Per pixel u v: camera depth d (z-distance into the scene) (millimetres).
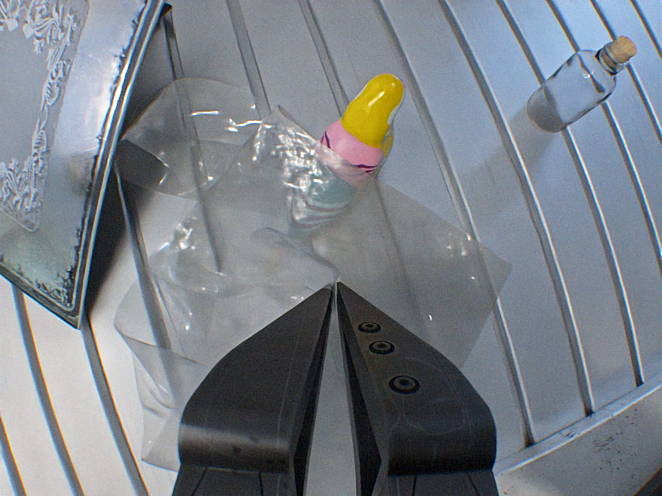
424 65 273
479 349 251
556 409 249
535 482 225
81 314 232
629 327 261
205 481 53
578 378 263
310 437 90
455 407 60
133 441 236
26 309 251
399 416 58
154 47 267
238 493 52
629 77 282
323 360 111
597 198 267
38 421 233
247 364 72
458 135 267
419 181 262
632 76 288
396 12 277
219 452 55
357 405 96
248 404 59
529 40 280
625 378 253
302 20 273
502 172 266
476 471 56
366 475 85
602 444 229
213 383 64
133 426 237
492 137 268
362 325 92
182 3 272
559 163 269
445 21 278
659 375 249
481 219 261
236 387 64
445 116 269
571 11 287
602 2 291
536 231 274
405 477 56
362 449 88
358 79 269
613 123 279
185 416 56
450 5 281
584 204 266
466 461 55
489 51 277
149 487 232
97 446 234
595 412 247
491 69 275
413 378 69
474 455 55
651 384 243
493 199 263
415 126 267
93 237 213
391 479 55
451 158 265
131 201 266
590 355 254
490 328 253
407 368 73
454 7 280
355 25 274
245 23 272
